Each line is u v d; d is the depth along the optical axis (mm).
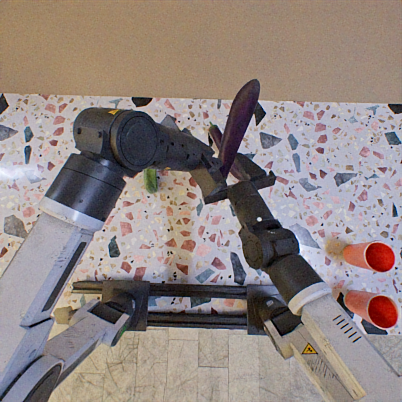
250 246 334
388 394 193
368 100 719
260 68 602
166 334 1265
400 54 546
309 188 678
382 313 550
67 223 190
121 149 196
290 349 395
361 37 505
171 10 459
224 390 1211
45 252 184
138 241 648
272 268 301
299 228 655
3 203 670
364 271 632
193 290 595
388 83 643
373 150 701
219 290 594
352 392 214
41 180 684
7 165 693
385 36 501
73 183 185
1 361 163
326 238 650
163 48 550
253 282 626
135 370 1231
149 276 630
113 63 601
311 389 1212
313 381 337
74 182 185
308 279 268
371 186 679
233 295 591
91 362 1238
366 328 603
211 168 334
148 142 221
